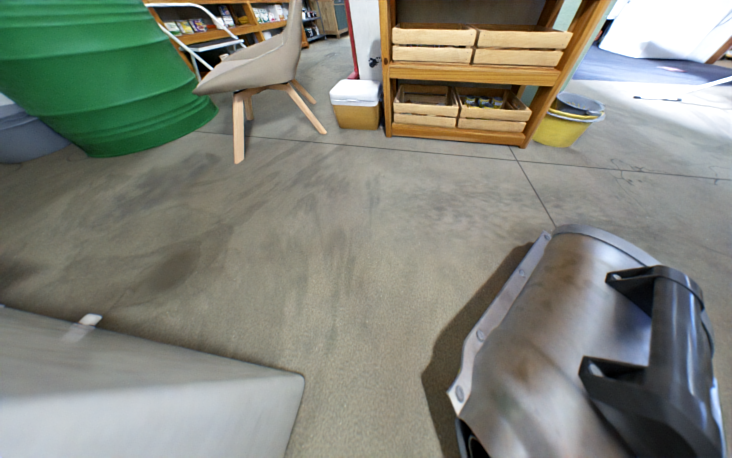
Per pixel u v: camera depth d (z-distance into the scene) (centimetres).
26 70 71.6
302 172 89.2
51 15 70.5
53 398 10.9
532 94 128.0
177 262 58.5
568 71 77.0
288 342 45.0
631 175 88.9
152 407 14.6
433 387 39.9
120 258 59.3
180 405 16.4
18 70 70.8
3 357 15.3
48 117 81.3
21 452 9.4
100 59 81.9
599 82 190.9
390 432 35.7
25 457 9.5
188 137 111.2
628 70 223.7
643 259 35.5
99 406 12.2
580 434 19.2
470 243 63.6
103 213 71.7
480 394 24.7
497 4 94.5
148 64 95.3
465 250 61.8
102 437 12.0
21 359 15.7
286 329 46.8
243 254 60.4
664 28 244.7
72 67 77.3
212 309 49.7
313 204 75.3
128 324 47.3
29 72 72.1
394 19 95.5
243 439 23.1
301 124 123.5
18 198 76.8
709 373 26.9
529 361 24.7
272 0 233.4
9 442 9.2
